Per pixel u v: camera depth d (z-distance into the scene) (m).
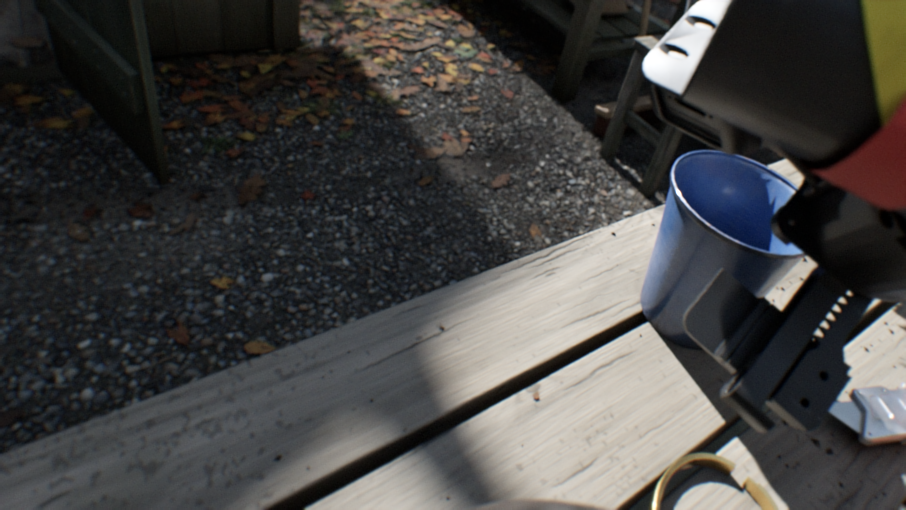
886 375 0.363
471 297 0.336
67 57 1.529
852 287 0.207
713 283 0.234
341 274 1.327
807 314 0.210
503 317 0.330
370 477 0.247
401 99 1.965
